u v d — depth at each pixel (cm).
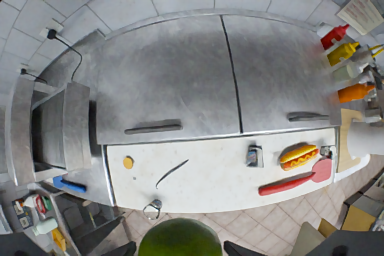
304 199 114.5
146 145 38.7
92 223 91.0
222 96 32.3
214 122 32.5
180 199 37.7
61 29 21.5
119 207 136.2
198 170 37.2
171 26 33.7
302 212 114.2
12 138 12.2
